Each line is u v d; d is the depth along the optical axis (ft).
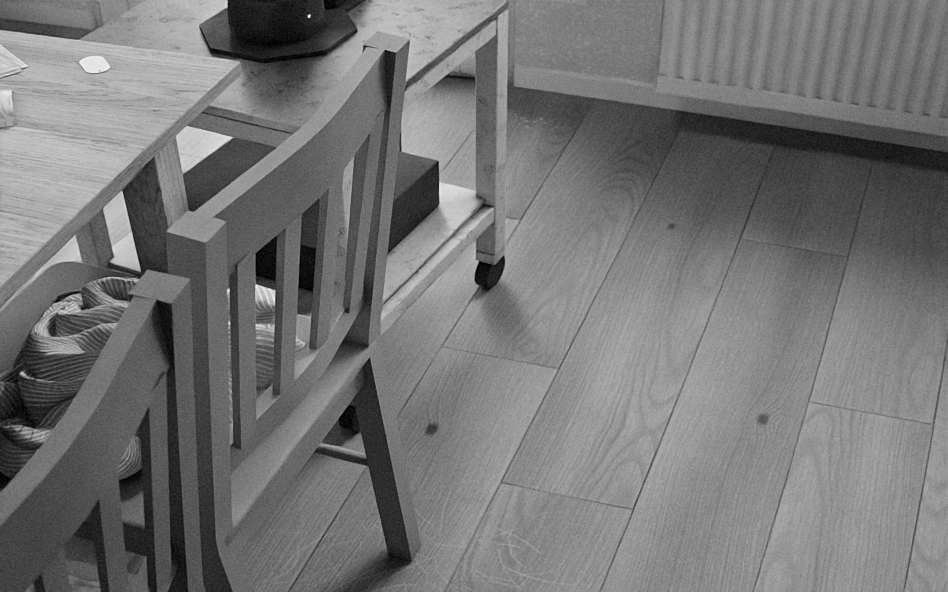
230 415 4.972
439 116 9.836
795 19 8.695
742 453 7.095
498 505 6.807
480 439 7.186
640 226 8.737
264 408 4.734
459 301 8.121
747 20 8.785
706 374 7.595
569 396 7.455
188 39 6.630
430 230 7.513
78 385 4.917
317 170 4.213
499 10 6.906
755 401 7.416
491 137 7.448
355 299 5.212
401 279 7.160
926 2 8.325
